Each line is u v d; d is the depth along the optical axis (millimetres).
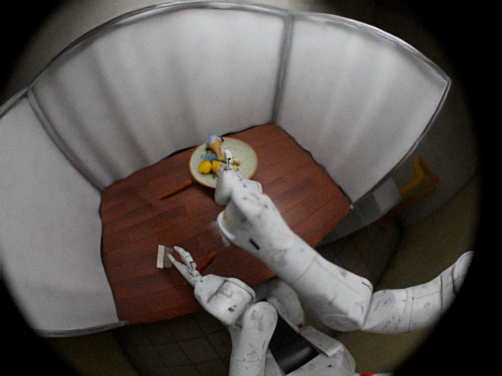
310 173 695
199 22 313
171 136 704
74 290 170
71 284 173
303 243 216
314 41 382
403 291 67
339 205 585
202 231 539
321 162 720
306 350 164
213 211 587
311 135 707
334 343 120
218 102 671
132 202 603
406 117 211
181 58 414
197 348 647
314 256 195
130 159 649
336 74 399
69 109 273
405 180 1003
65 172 353
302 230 531
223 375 443
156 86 467
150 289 390
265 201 262
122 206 588
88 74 247
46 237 163
